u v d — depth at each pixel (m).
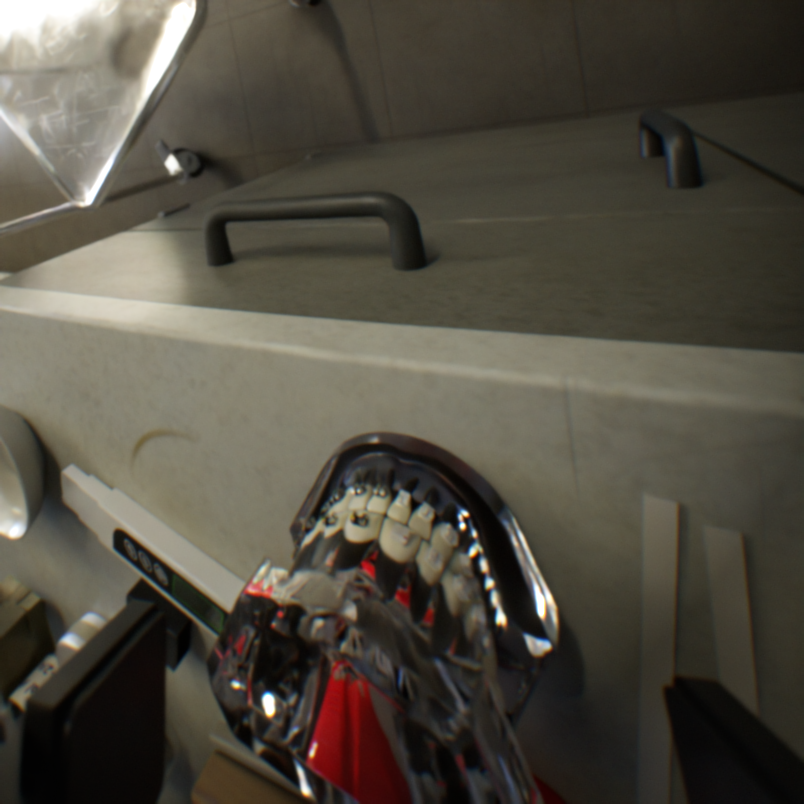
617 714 0.134
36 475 0.284
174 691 0.269
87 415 0.271
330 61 1.064
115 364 0.248
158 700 0.089
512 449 0.141
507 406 0.141
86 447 0.277
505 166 0.490
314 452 0.184
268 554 0.207
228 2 1.190
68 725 0.066
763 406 0.107
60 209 0.931
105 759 0.071
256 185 0.695
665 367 0.126
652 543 0.122
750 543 0.111
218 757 0.231
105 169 0.876
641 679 0.128
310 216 0.298
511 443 0.141
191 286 0.310
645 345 0.138
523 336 0.158
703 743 0.061
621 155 0.434
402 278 0.255
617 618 0.130
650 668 0.126
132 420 0.247
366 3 0.998
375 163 0.687
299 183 0.640
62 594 0.329
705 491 0.115
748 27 0.669
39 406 0.300
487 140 0.700
